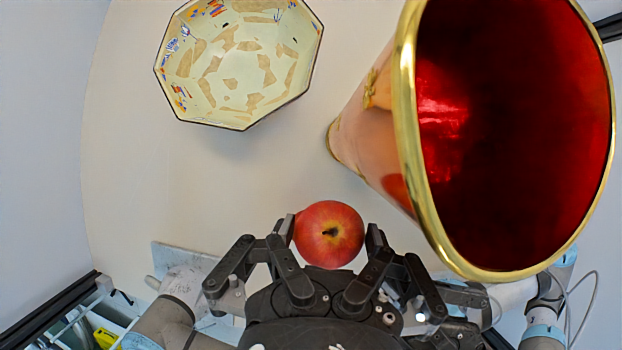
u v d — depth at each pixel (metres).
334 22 0.333
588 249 0.183
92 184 0.347
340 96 0.356
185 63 0.276
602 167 0.064
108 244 0.371
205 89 0.314
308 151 0.368
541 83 0.113
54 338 0.468
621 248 0.115
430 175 0.241
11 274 0.132
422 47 0.147
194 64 0.293
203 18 0.252
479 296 0.113
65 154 0.287
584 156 0.081
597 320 0.118
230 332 1.303
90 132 0.329
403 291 0.124
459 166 0.219
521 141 0.152
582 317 0.150
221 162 0.362
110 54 0.304
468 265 0.053
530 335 0.123
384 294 0.098
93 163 0.340
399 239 0.404
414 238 0.407
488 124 0.200
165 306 0.267
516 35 0.096
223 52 0.317
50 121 0.230
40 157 0.217
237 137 0.357
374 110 0.073
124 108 0.330
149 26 0.305
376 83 0.071
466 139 0.236
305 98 0.353
